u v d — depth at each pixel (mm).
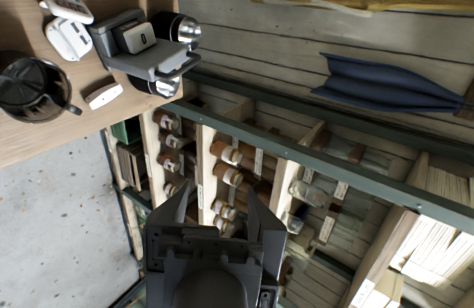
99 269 2062
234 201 1426
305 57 1048
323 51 997
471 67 767
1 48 434
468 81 783
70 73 535
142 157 1703
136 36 515
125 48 534
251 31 1145
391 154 1004
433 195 638
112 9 558
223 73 1324
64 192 1585
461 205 612
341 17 914
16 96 474
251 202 259
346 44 940
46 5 428
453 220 603
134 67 504
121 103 659
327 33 963
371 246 1145
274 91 1200
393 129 927
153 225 202
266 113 1277
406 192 643
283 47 1086
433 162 928
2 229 1372
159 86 686
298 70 1088
